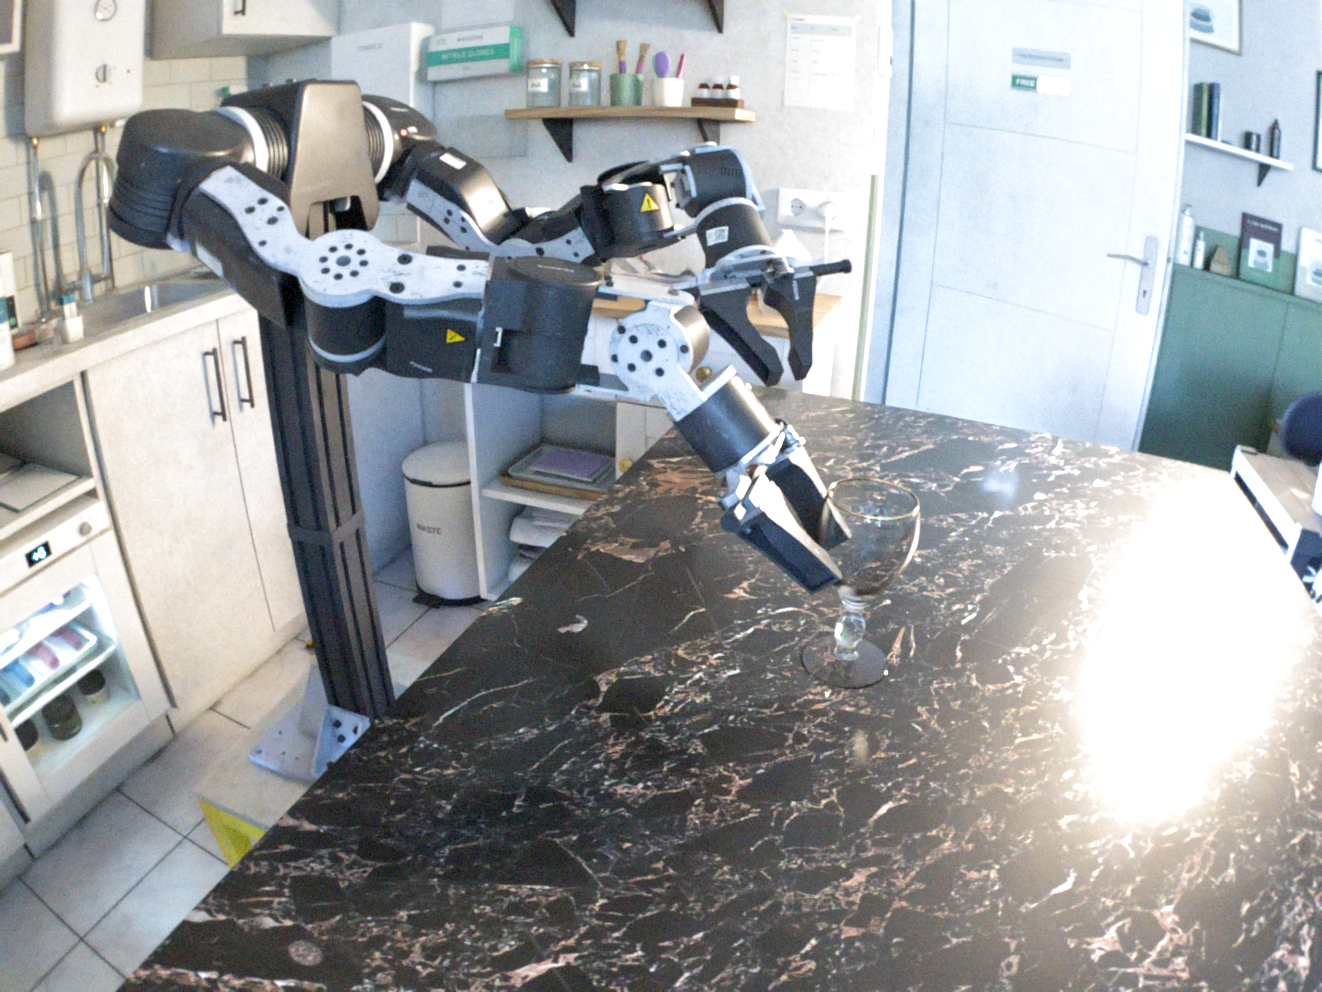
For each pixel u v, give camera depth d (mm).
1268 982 300
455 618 2045
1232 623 642
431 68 1707
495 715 543
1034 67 2025
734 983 357
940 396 2683
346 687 878
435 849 430
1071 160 2058
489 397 1780
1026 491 907
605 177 711
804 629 648
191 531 1469
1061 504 877
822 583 552
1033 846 430
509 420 1887
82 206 1412
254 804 835
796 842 446
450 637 1969
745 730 538
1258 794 440
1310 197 2042
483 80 1753
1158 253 1954
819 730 537
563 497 1785
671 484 893
